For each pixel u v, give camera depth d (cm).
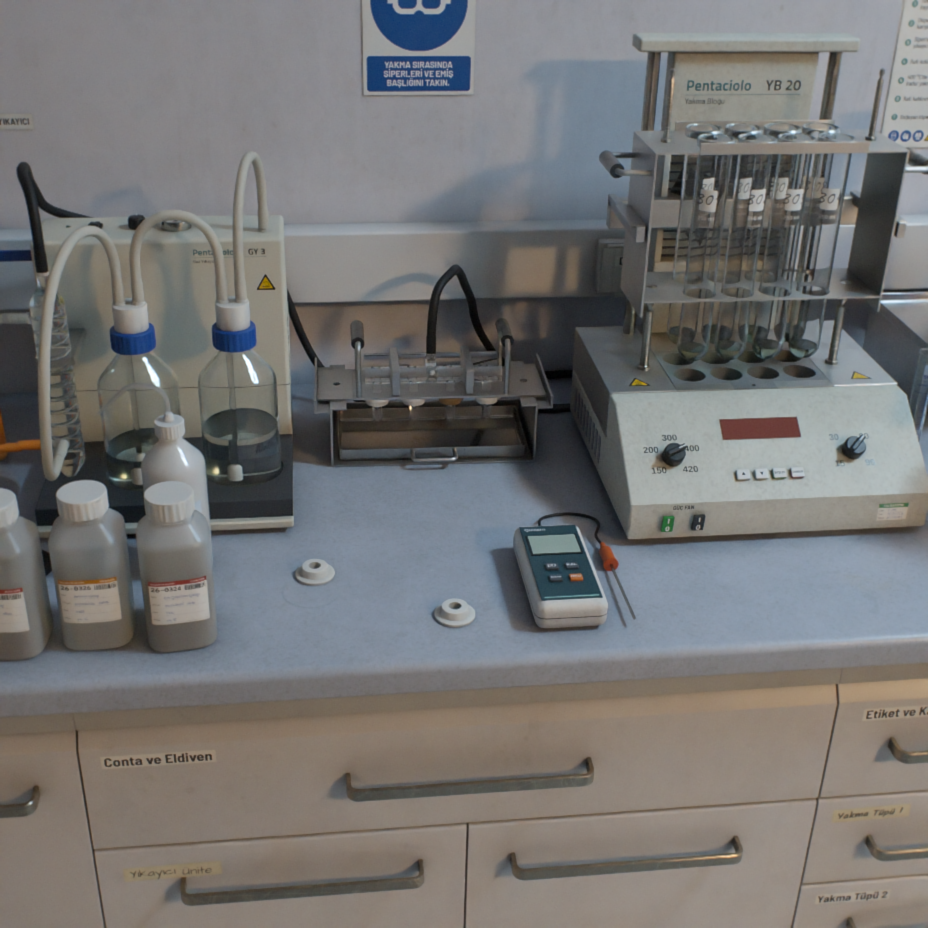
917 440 166.2
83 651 139.8
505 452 180.9
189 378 171.7
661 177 174.5
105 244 150.1
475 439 186.0
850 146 156.5
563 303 201.8
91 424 173.2
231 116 181.9
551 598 143.7
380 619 146.3
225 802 149.4
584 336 183.8
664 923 168.3
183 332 168.5
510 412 192.6
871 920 173.0
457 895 161.2
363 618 146.4
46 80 176.5
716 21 183.7
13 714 135.5
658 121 189.7
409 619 146.4
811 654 144.8
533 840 158.3
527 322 202.6
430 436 186.5
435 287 176.9
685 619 147.6
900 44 188.4
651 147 156.6
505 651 141.4
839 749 157.2
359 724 147.0
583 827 158.2
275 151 185.0
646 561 158.5
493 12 179.4
